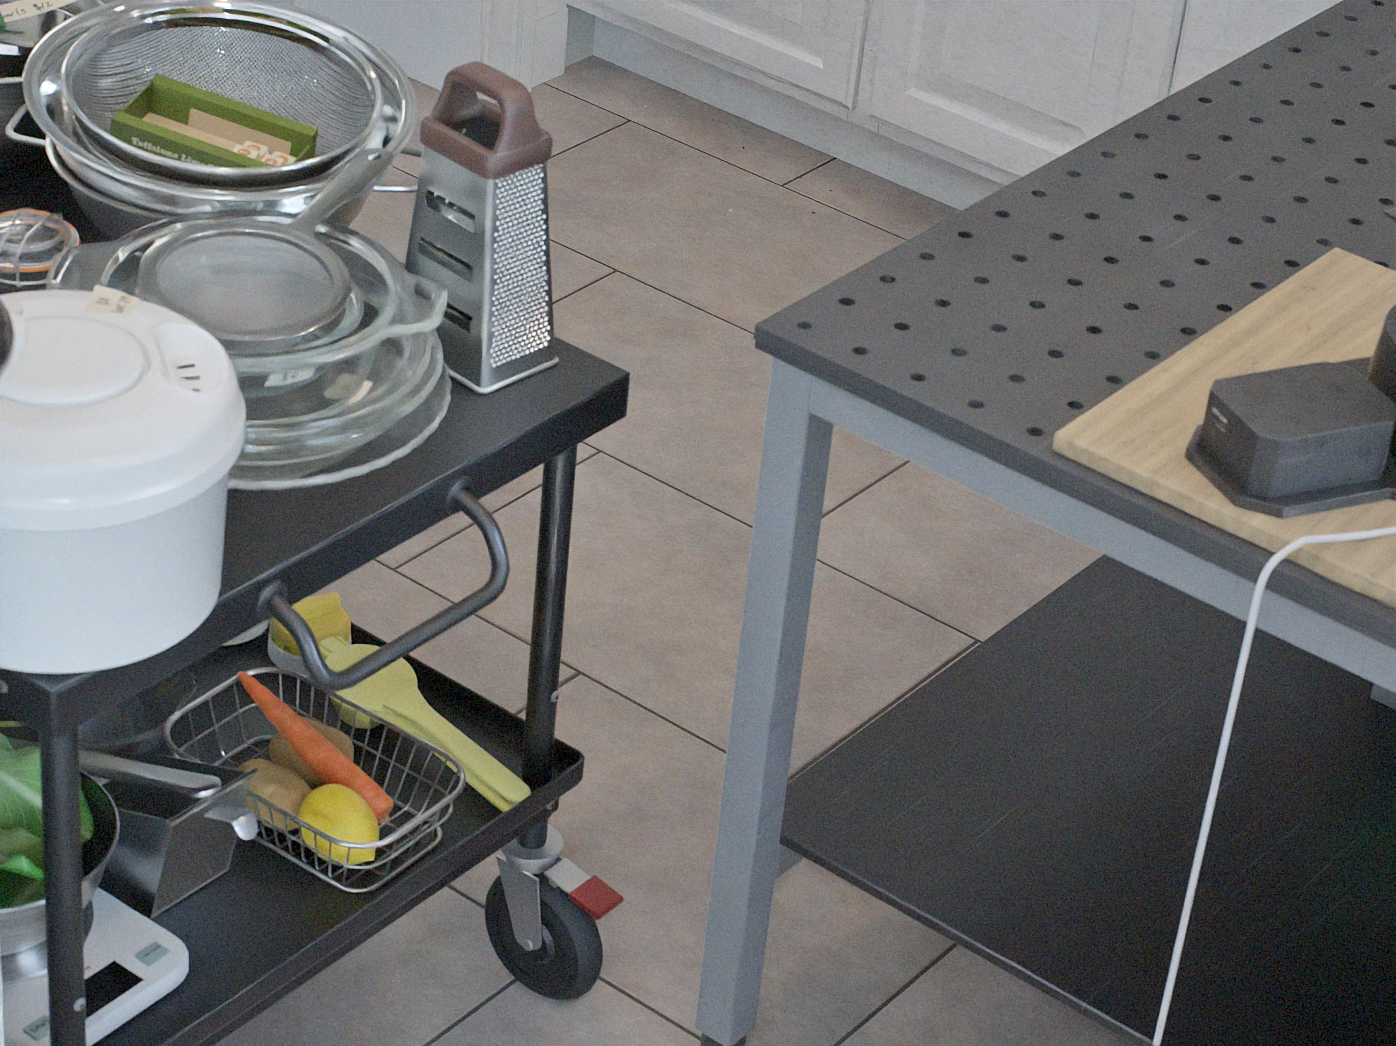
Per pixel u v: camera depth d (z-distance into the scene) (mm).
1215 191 2505
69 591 1945
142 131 2382
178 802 2349
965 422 2166
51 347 1976
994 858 2520
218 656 2677
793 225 3917
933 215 3974
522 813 2518
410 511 2209
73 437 1906
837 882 2841
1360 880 2538
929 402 2184
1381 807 2623
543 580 2454
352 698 2562
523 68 4141
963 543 3336
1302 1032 2376
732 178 4011
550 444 2320
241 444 1999
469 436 2271
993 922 2453
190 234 2231
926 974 2745
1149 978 2413
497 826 2494
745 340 3661
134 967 2307
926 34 3804
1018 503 2178
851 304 2304
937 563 3298
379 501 2188
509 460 2285
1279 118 2632
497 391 2328
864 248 3882
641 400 3526
